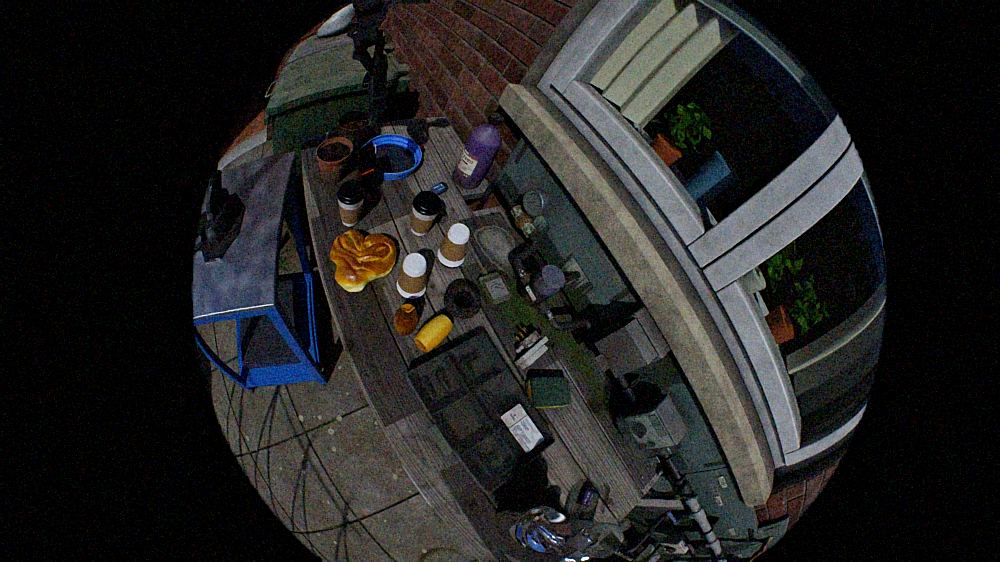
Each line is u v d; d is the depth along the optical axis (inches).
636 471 27.18
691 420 24.71
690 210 22.66
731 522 22.19
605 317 29.16
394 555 32.91
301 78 22.13
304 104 24.67
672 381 25.37
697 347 21.87
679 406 25.41
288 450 33.28
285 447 33.17
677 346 23.25
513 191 33.11
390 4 9.51
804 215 15.23
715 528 24.15
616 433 28.35
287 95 20.84
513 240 33.50
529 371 27.30
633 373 28.54
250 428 29.41
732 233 20.36
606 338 24.73
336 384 44.55
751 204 18.43
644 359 22.46
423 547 36.79
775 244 17.84
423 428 20.71
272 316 18.82
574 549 12.46
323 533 27.28
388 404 20.26
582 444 26.16
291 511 25.41
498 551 17.84
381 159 29.55
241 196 17.97
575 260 29.76
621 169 26.34
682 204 22.81
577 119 27.67
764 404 21.46
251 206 18.62
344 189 21.57
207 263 13.29
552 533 15.26
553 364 28.80
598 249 27.35
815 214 14.42
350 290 22.18
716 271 22.32
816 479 13.44
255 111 50.53
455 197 32.42
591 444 26.56
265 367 33.58
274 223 19.83
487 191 32.69
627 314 27.14
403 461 18.70
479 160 30.29
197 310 10.77
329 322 48.65
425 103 43.07
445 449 19.10
